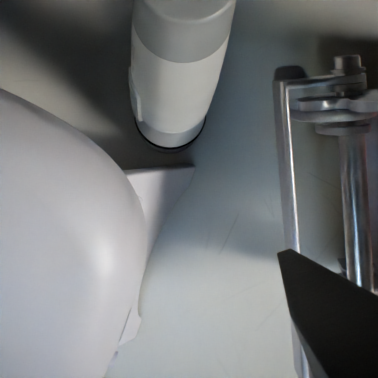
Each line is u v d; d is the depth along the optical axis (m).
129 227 0.131
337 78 0.129
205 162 0.186
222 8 0.089
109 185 0.131
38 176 0.125
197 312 0.193
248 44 0.181
